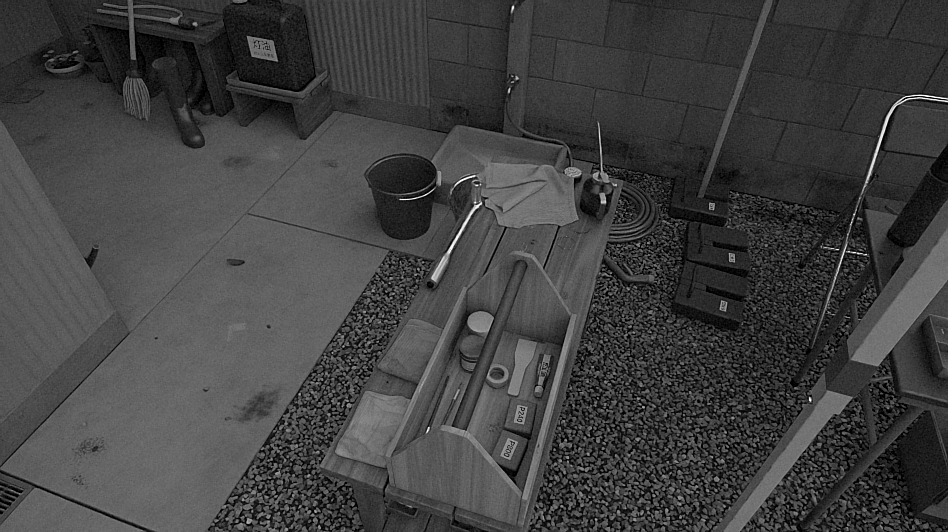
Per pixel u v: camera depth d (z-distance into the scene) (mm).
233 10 2718
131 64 2996
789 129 2522
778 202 2742
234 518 1678
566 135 2881
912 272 579
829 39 2252
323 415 1909
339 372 2033
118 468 1769
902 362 1229
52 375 1863
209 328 2150
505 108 2787
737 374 2061
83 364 1967
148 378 1994
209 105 3142
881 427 1927
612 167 2920
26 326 1745
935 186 1365
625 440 1870
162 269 2355
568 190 1715
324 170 2842
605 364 2080
